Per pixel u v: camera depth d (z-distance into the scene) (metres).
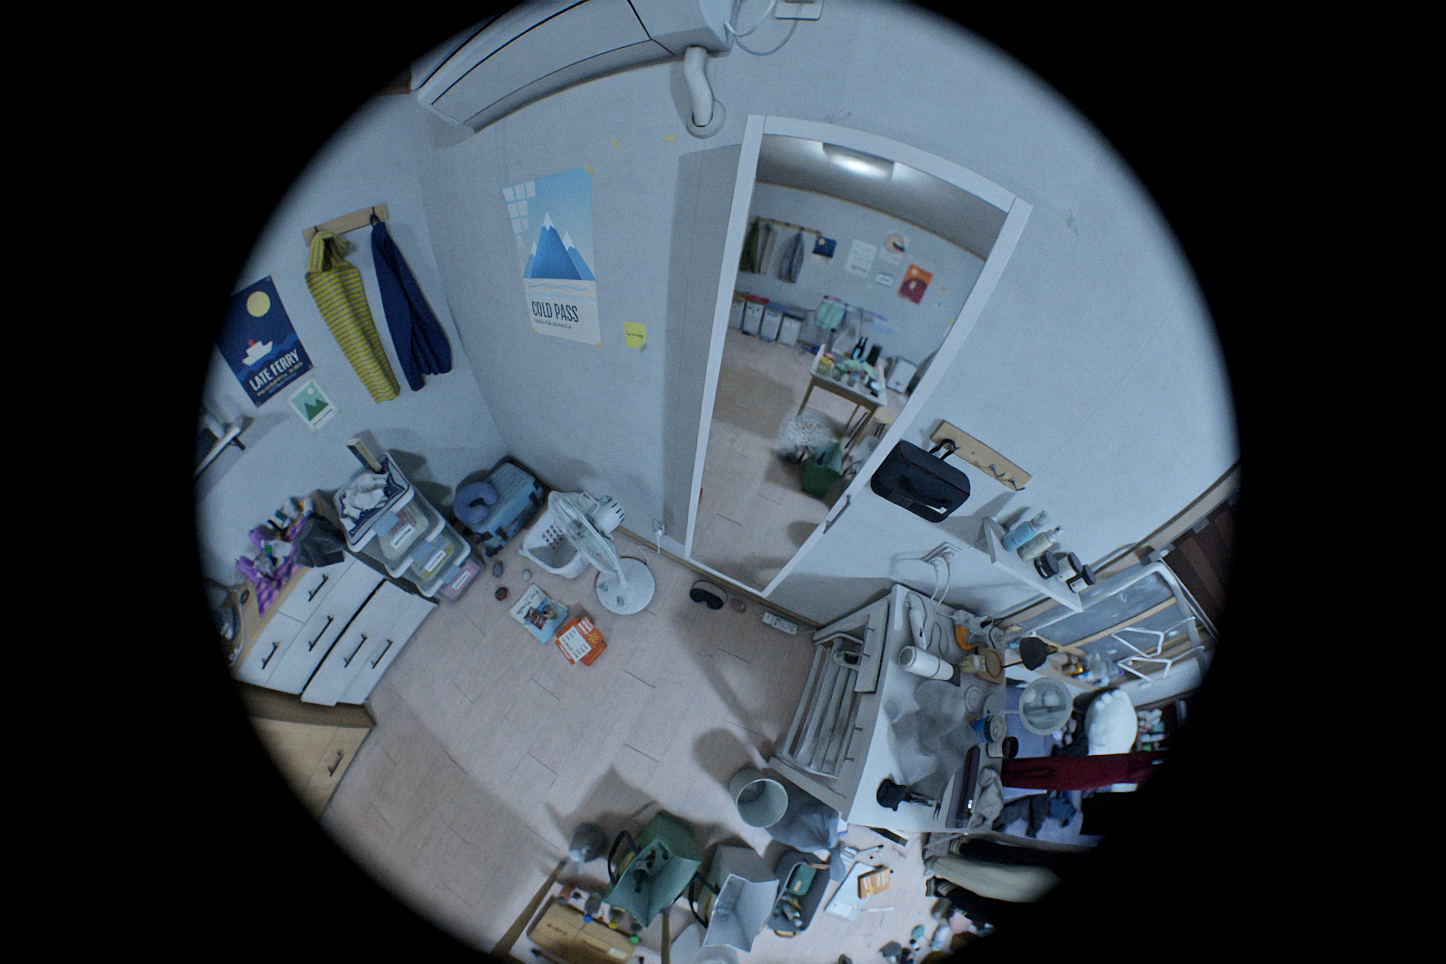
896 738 0.543
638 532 1.582
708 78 0.213
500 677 1.020
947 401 0.469
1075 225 0.143
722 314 0.451
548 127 0.317
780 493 0.699
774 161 0.247
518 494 1.462
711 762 0.966
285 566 0.367
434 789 0.555
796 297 0.382
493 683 0.991
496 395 1.285
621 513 0.940
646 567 1.527
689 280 0.536
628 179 0.400
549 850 0.556
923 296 0.296
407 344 0.757
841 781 0.536
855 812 0.415
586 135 0.331
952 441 0.493
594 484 1.419
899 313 0.329
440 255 0.714
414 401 0.987
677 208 0.426
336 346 0.517
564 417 1.119
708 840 0.716
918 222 0.232
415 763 0.594
